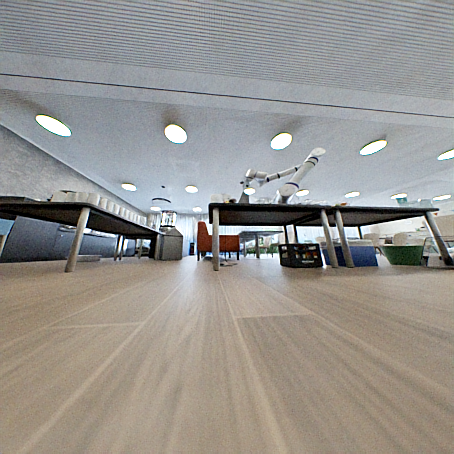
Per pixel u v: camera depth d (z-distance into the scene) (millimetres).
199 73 1757
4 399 129
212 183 4555
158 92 1962
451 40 1499
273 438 100
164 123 2431
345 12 1322
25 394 133
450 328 241
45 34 1438
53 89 1916
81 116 2296
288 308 332
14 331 242
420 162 3559
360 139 2813
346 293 447
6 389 138
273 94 1998
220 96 2018
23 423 111
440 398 127
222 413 116
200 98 2042
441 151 3171
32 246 2375
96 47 1529
